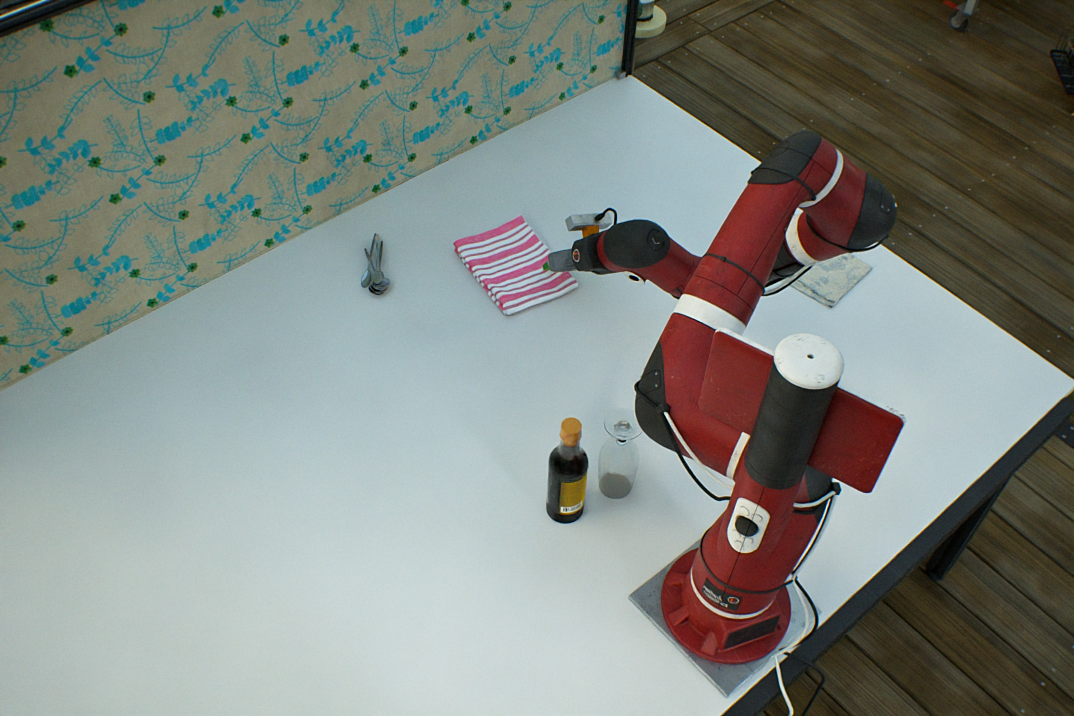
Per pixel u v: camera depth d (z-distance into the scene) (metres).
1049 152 3.684
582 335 2.072
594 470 1.870
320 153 2.137
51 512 1.792
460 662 1.636
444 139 2.356
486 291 2.143
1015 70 4.006
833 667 2.435
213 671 1.617
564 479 1.693
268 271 2.170
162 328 2.066
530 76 2.415
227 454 1.877
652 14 2.997
